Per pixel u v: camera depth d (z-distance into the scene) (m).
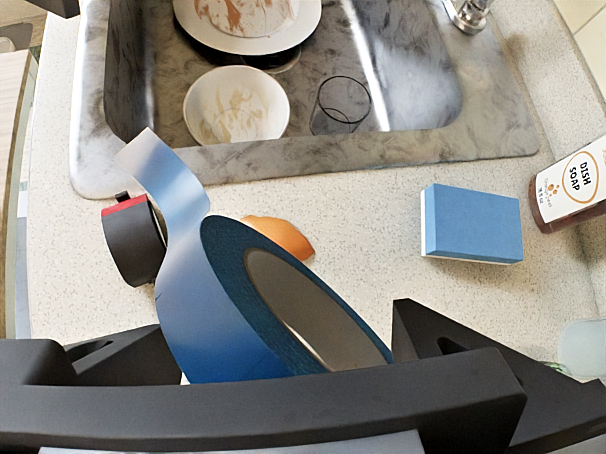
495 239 0.387
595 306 0.429
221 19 0.649
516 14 0.486
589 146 0.354
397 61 0.603
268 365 0.070
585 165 0.353
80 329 0.314
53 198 0.338
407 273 0.389
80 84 0.370
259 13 0.669
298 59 0.661
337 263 0.377
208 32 0.619
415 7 0.531
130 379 0.068
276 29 0.665
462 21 0.487
